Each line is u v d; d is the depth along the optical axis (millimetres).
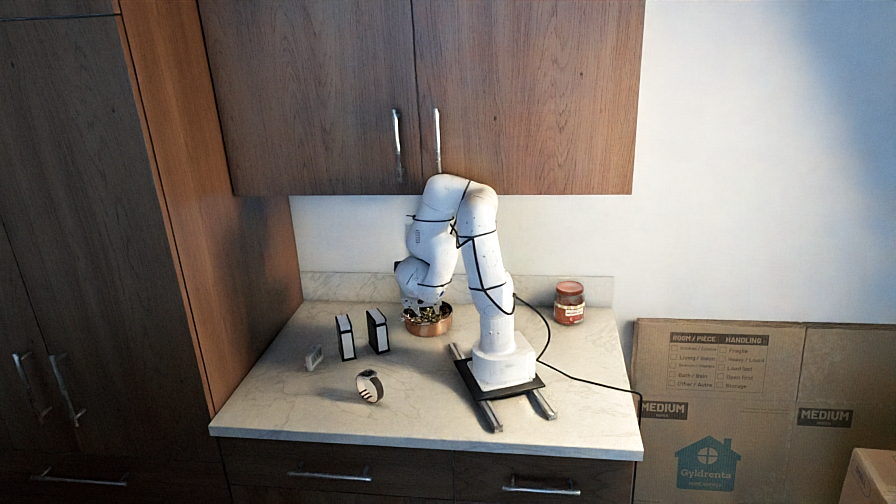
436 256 1358
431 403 1461
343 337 1622
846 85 1546
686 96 1608
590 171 1386
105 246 1301
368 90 1384
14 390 1501
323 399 1496
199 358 1395
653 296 1840
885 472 1557
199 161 1383
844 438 1838
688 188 1700
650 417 1910
